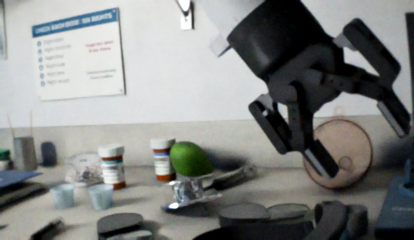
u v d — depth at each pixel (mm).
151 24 1008
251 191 757
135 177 937
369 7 806
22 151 1071
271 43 359
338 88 362
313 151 410
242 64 931
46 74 1154
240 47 379
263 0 357
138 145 1040
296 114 395
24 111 1218
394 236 476
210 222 620
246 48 374
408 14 634
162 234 587
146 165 1038
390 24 794
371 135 818
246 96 936
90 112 1114
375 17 804
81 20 1082
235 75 940
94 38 1071
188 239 562
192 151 841
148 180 901
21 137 1117
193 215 657
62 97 1139
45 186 910
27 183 871
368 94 353
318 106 387
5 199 781
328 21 844
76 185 882
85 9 1081
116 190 840
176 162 842
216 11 375
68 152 1137
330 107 866
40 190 865
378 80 348
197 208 690
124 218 615
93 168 908
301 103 395
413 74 653
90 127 1094
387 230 480
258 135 914
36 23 1158
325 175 410
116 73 1057
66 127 1129
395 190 614
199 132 969
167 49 999
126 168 1037
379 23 803
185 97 996
